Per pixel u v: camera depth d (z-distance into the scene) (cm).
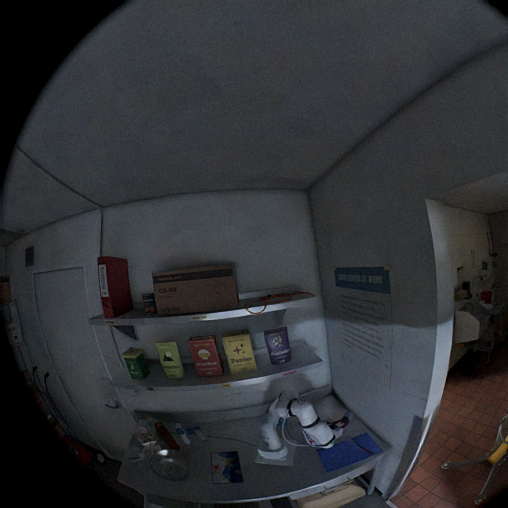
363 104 48.7
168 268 91.9
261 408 99.2
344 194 90.1
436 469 55.3
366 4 12.2
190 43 17.4
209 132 52.9
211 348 79.2
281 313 103.5
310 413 59.0
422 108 41.3
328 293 116.1
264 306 83.0
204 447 59.3
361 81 38.3
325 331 124.0
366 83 39.0
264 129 58.7
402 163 55.3
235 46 22.8
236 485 36.0
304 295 98.6
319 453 62.0
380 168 65.3
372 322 78.4
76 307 59.6
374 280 76.2
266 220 116.0
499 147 24.2
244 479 41.3
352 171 81.6
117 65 11.1
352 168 81.2
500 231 258.2
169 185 82.0
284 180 107.5
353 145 75.5
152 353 81.1
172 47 16.1
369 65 31.8
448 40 15.2
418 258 55.1
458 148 35.4
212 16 12.2
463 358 205.7
